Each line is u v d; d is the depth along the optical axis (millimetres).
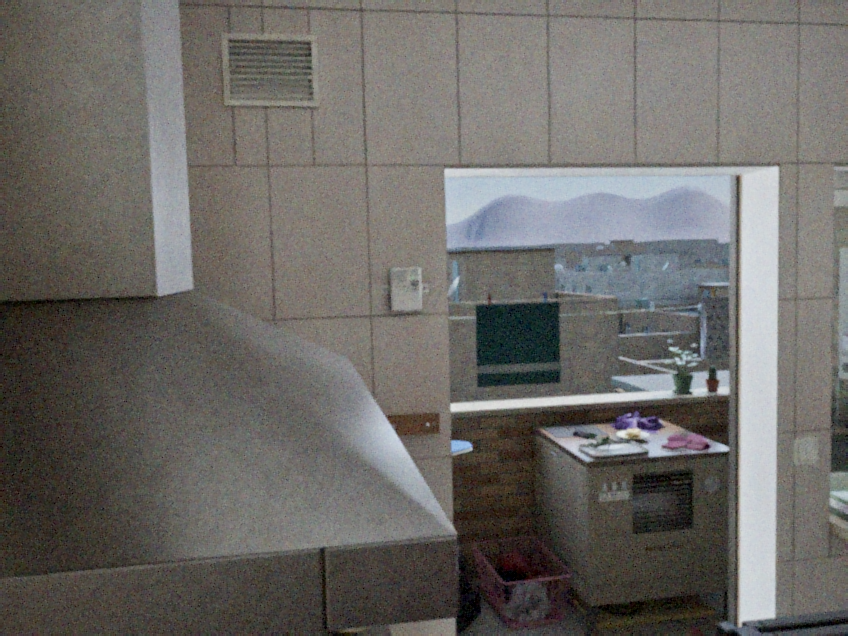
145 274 723
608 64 2015
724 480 3612
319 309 1927
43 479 488
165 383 595
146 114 713
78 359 621
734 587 2448
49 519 457
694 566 3616
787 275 2151
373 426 704
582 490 3596
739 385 2360
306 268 1914
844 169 2238
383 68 1913
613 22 2010
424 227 1959
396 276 1933
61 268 710
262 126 1871
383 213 1938
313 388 724
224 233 1873
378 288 1949
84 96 703
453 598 463
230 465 509
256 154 1873
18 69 691
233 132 1862
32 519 456
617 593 3553
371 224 1935
